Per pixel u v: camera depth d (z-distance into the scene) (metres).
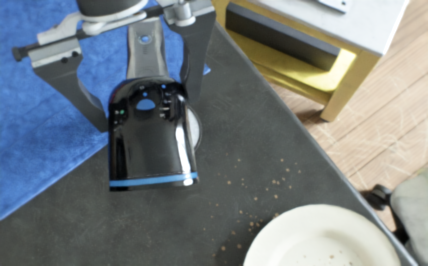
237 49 0.729
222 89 0.717
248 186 0.691
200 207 0.686
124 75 0.716
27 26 0.729
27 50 0.504
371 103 1.483
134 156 0.521
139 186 0.521
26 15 0.732
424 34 1.523
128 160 0.523
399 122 1.472
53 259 0.673
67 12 0.733
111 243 0.677
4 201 0.683
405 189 0.993
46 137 0.699
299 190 0.690
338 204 0.687
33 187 0.686
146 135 0.521
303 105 1.481
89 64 0.719
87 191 0.690
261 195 0.689
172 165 0.524
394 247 0.676
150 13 0.518
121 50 0.723
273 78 1.352
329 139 1.462
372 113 1.477
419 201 0.971
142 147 0.520
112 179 0.533
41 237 0.678
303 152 0.700
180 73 0.566
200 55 0.540
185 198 0.688
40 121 0.703
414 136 1.465
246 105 0.712
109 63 0.719
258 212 0.685
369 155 1.454
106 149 0.700
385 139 1.463
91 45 0.724
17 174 0.689
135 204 0.686
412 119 1.474
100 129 0.547
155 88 0.543
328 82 1.336
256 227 0.681
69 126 0.702
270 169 0.695
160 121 0.526
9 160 0.693
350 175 1.444
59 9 0.734
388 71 1.501
